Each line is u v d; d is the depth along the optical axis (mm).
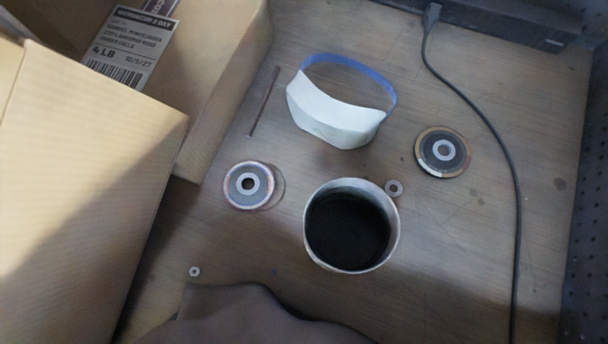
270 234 457
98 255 304
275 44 558
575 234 449
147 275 439
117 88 253
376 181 481
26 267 230
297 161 491
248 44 464
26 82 185
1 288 217
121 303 376
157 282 436
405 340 415
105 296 339
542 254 449
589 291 396
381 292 433
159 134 330
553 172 487
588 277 406
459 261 446
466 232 458
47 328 273
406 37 563
